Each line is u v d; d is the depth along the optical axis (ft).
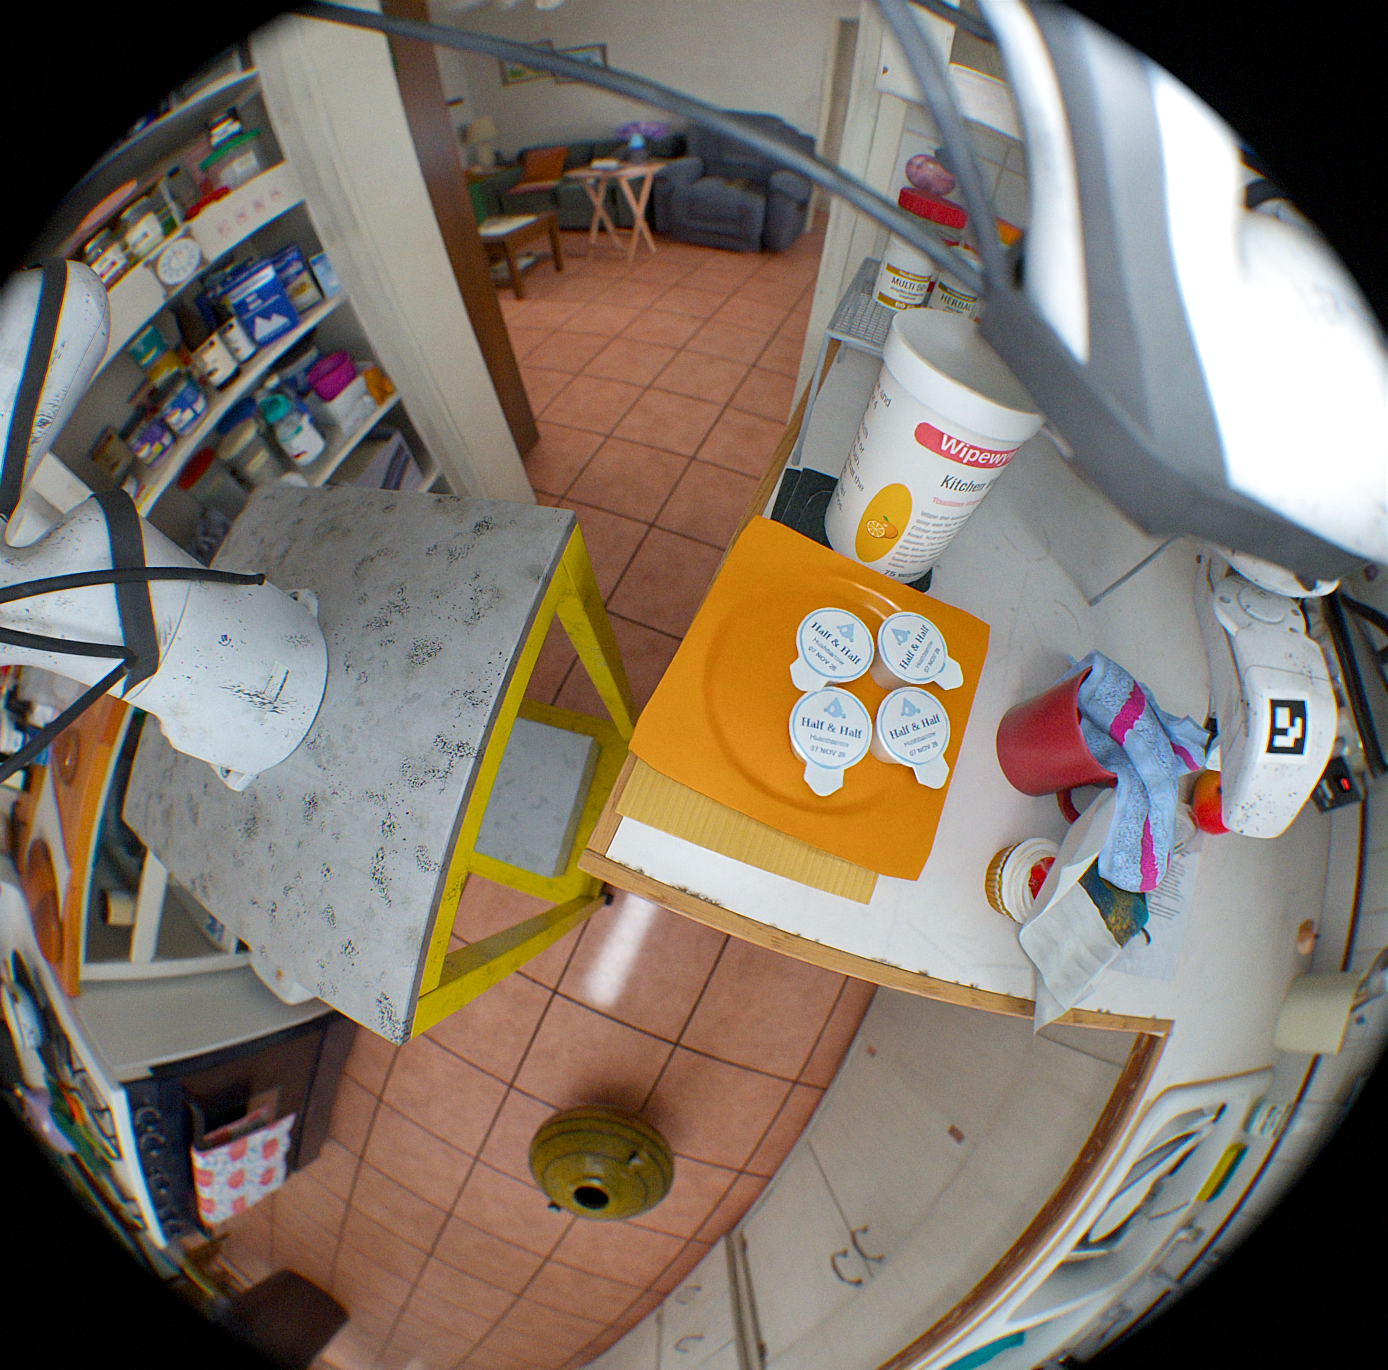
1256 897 0.850
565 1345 1.641
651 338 6.121
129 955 1.424
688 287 6.758
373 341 2.315
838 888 0.989
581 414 5.518
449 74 3.785
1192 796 0.983
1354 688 0.455
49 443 0.205
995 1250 0.661
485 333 3.593
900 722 0.907
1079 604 1.240
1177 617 1.237
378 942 0.847
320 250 1.646
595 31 3.080
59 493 0.751
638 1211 2.093
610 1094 3.166
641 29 3.042
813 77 3.816
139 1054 0.909
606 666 1.973
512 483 4.416
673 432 5.369
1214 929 0.849
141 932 1.481
